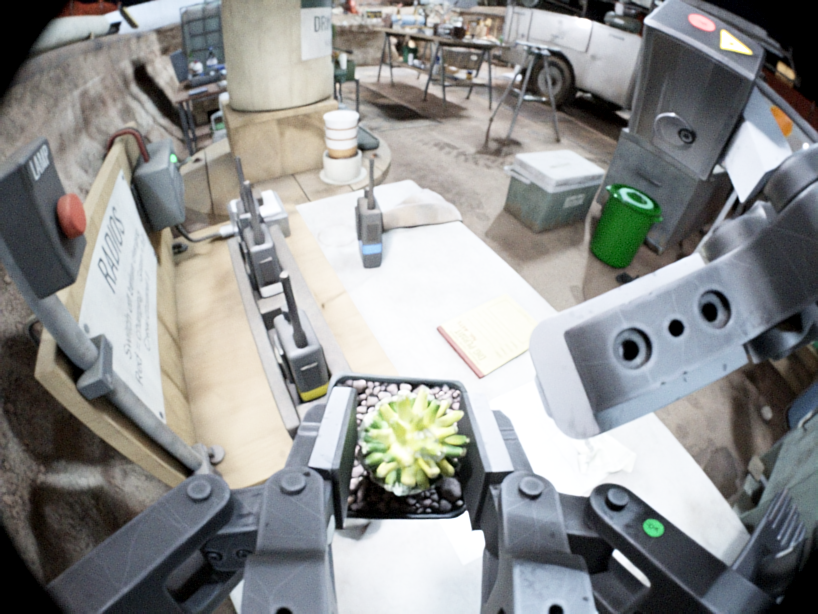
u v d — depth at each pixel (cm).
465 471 9.2
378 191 81.5
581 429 5.3
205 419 38.5
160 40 382.4
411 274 62.0
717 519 33.2
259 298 51.1
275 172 91.3
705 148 10.8
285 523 5.4
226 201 83.1
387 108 368.2
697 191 169.0
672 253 215.5
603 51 344.2
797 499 56.5
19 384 50.6
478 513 7.7
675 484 37.6
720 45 6.9
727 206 159.1
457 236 71.0
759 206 5.3
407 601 28.8
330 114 84.4
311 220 71.4
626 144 192.3
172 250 58.2
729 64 6.8
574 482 38.5
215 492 5.7
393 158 267.9
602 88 373.2
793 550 18.8
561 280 180.8
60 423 59.5
